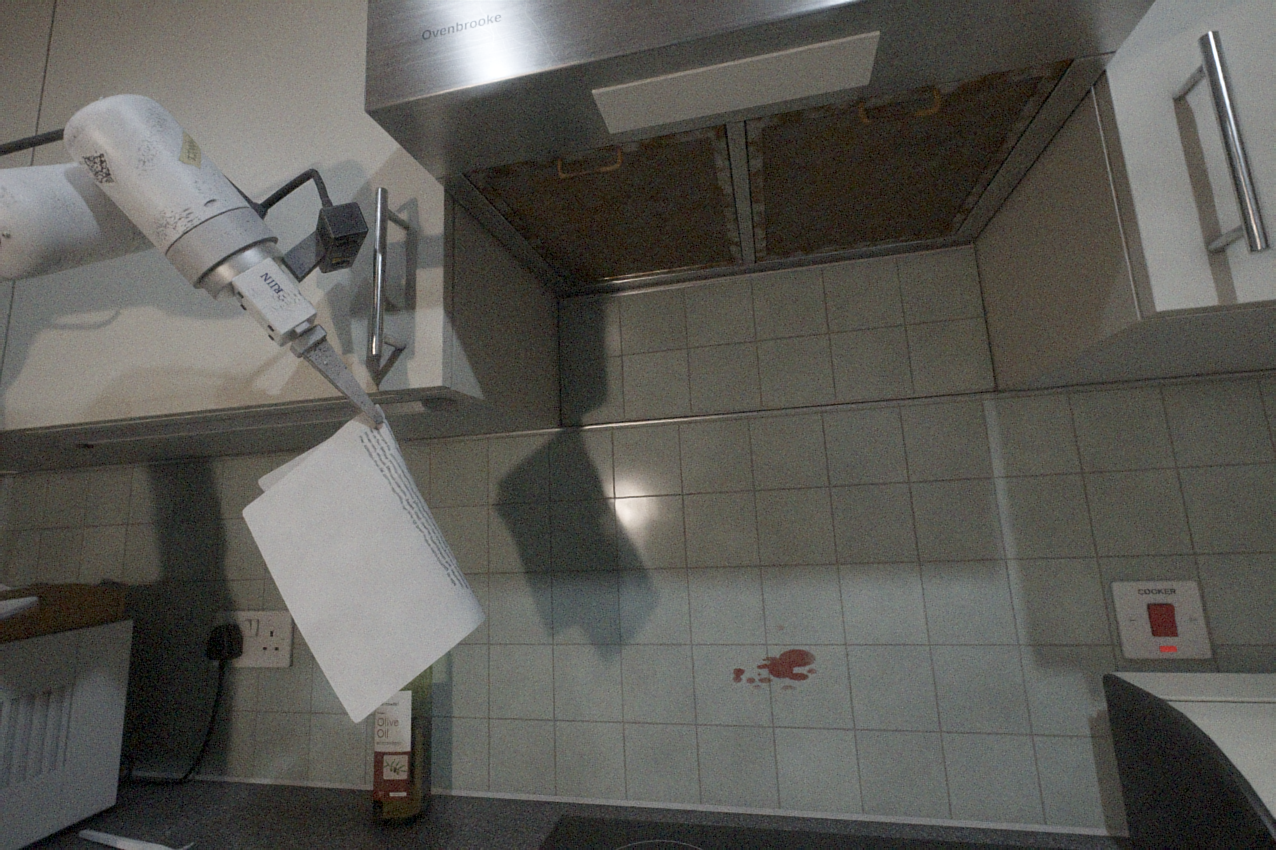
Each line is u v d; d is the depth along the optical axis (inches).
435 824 29.38
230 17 28.12
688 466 32.49
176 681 37.67
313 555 19.57
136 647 38.78
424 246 23.53
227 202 18.11
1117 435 28.10
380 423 21.34
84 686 31.18
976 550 28.66
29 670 28.99
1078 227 21.02
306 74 26.43
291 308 18.65
